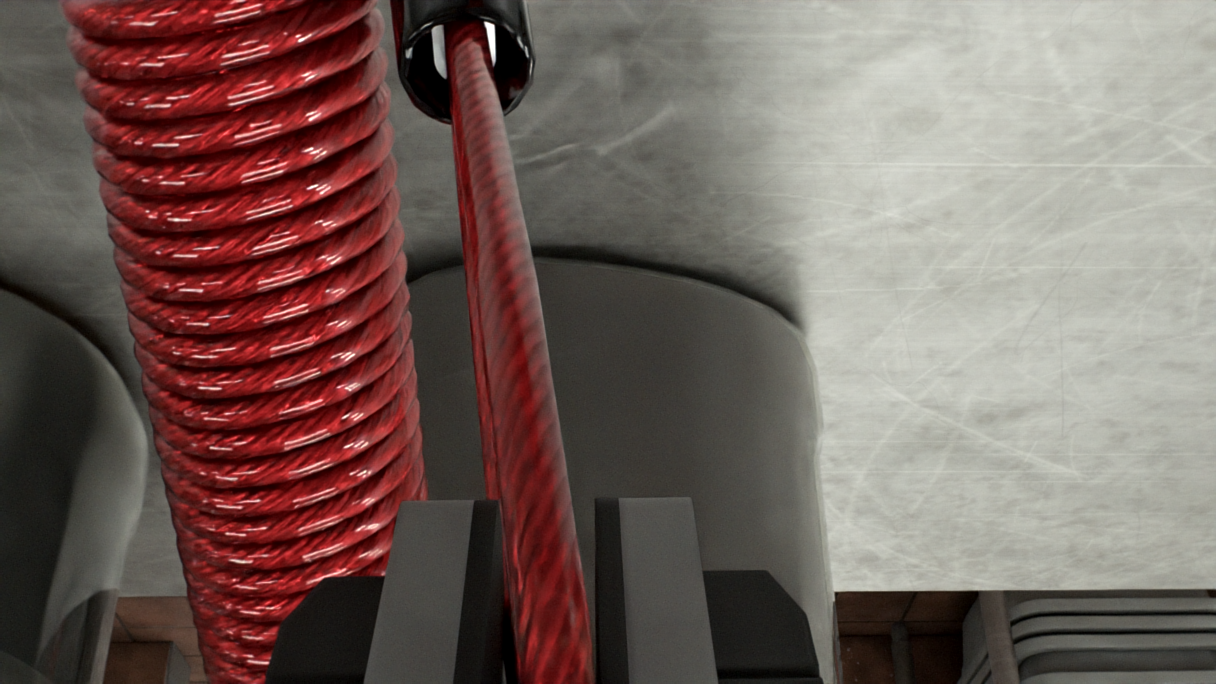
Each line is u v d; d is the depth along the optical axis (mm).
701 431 304
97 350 348
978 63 271
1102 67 273
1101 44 268
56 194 297
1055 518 440
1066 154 294
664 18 259
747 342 321
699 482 297
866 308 340
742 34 263
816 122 284
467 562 90
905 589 485
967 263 326
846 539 450
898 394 375
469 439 293
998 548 458
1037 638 2419
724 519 295
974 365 363
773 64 270
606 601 86
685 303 318
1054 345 356
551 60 268
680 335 313
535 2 255
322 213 159
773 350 326
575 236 314
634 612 85
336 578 95
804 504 316
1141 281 334
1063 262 326
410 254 318
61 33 259
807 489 320
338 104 154
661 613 85
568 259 321
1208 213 312
